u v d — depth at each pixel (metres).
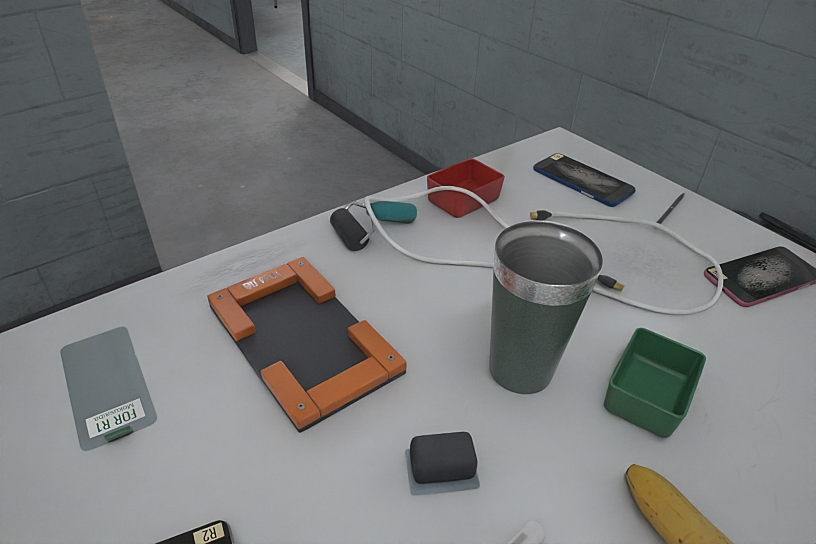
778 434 0.526
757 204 1.401
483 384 0.566
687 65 1.413
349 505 0.463
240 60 3.602
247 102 3.087
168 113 2.956
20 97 1.360
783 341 0.623
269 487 0.473
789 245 0.769
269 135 2.781
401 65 2.376
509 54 1.878
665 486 0.445
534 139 0.995
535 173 0.901
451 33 2.062
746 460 0.504
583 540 0.445
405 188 0.853
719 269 0.697
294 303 0.641
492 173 0.828
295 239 0.745
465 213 0.795
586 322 0.639
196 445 0.502
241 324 0.595
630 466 0.474
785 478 0.490
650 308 0.654
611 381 0.521
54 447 0.493
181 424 0.518
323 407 0.516
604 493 0.477
